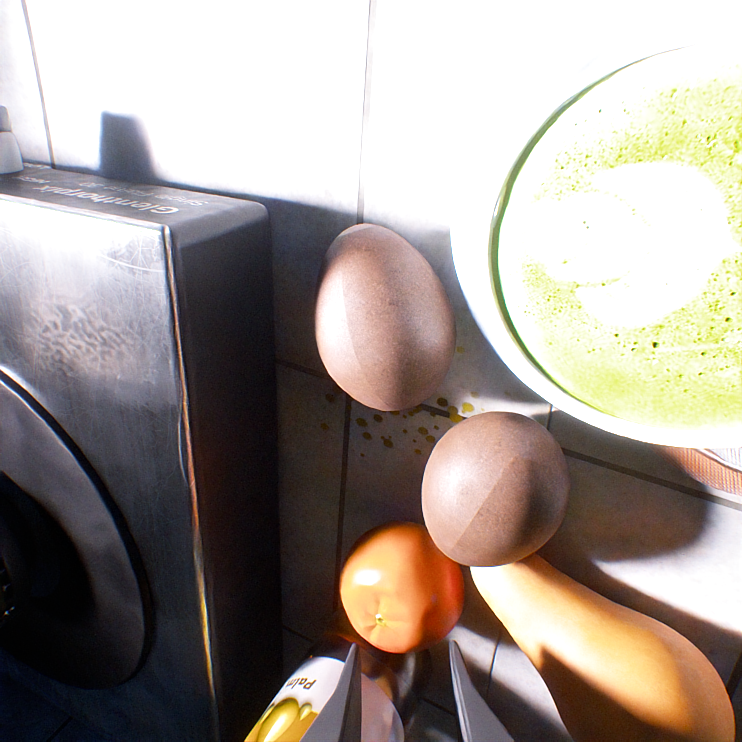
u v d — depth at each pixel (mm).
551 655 266
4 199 257
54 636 387
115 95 322
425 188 263
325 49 261
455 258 238
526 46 201
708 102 152
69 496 316
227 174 308
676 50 151
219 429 284
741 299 164
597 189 170
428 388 249
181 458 266
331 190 284
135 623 331
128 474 289
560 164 172
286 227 303
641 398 186
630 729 240
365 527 355
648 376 182
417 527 315
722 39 145
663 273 170
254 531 335
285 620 423
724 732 241
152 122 317
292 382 339
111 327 255
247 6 270
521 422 248
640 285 174
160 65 302
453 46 237
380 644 307
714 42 147
